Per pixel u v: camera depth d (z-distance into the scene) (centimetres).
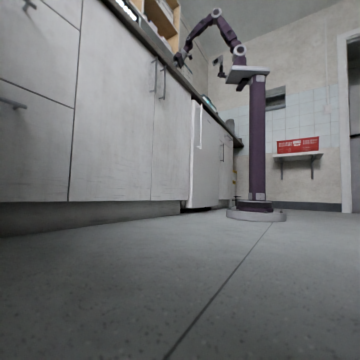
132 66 80.8
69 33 57.8
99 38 66.9
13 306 20.4
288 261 37.9
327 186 206.5
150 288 25.2
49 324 17.8
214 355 15.0
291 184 226.2
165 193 101.0
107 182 69.2
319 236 64.7
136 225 74.4
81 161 60.7
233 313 20.4
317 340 16.9
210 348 15.6
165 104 101.8
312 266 35.5
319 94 217.1
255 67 114.3
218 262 36.0
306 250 46.5
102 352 14.9
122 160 75.5
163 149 99.8
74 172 58.7
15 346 15.2
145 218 96.4
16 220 51.2
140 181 84.4
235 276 29.9
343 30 209.1
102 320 18.6
